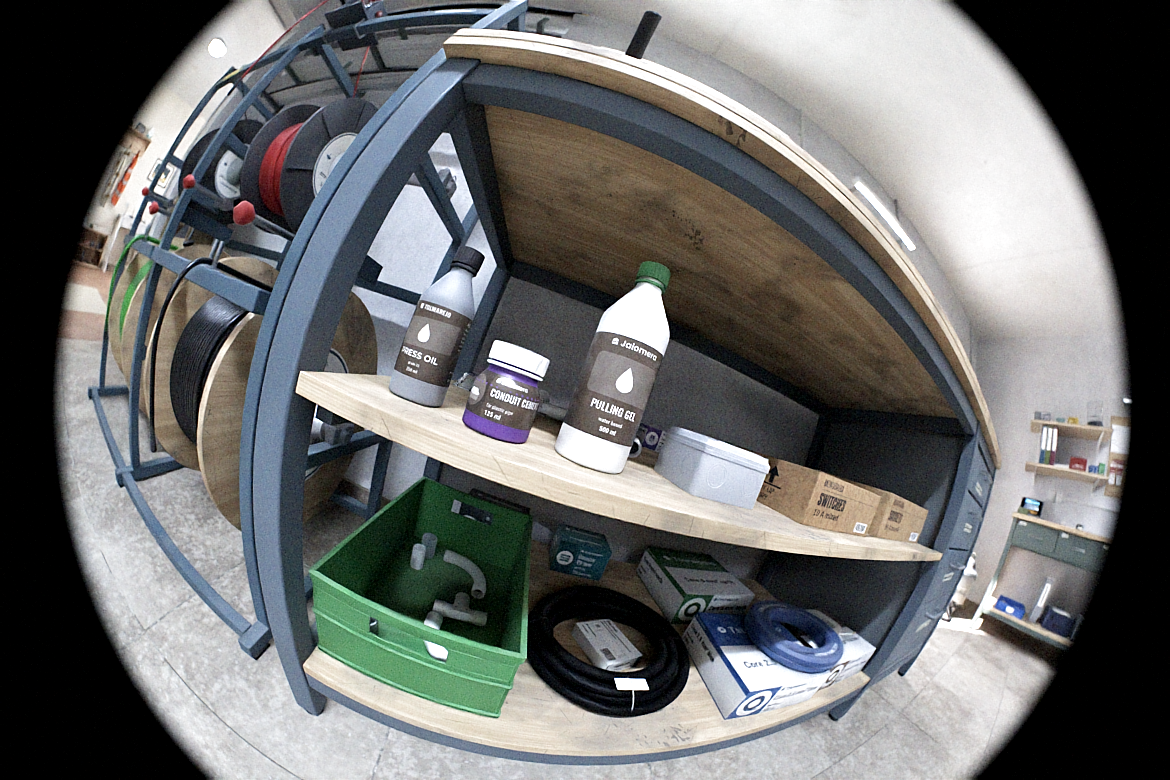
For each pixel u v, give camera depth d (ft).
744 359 2.761
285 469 0.555
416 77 0.753
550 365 2.769
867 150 3.040
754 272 1.380
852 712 1.147
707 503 0.910
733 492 1.005
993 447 1.205
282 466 0.540
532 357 0.793
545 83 0.599
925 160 2.201
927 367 0.998
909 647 1.295
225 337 0.871
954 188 2.109
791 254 1.096
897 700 1.052
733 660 1.225
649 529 2.989
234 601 0.728
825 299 1.265
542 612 1.449
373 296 2.468
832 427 2.954
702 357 2.987
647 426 2.281
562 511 2.845
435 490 1.896
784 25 1.607
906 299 0.854
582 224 1.565
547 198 1.391
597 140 0.891
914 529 1.315
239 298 0.647
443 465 2.492
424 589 1.404
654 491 0.845
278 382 0.524
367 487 2.538
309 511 1.624
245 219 0.553
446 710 0.730
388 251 2.462
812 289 1.252
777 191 0.721
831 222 0.762
